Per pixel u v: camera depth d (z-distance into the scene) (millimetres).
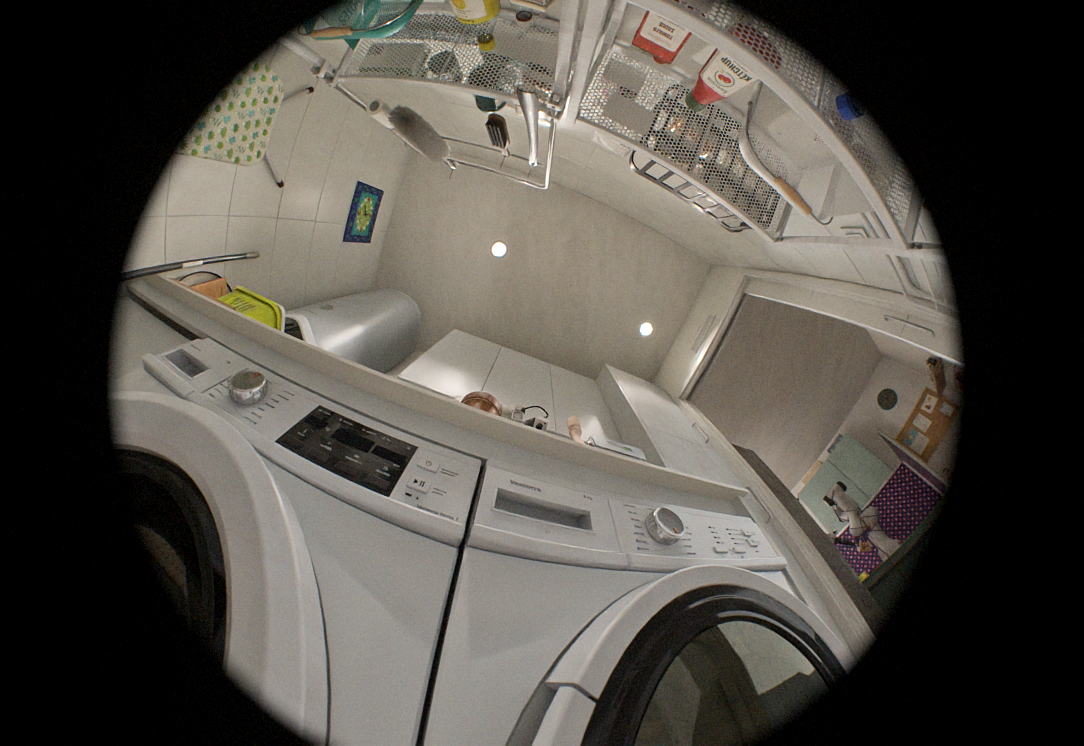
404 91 697
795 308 1792
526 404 1219
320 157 777
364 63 318
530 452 450
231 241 570
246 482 145
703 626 182
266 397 275
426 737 82
